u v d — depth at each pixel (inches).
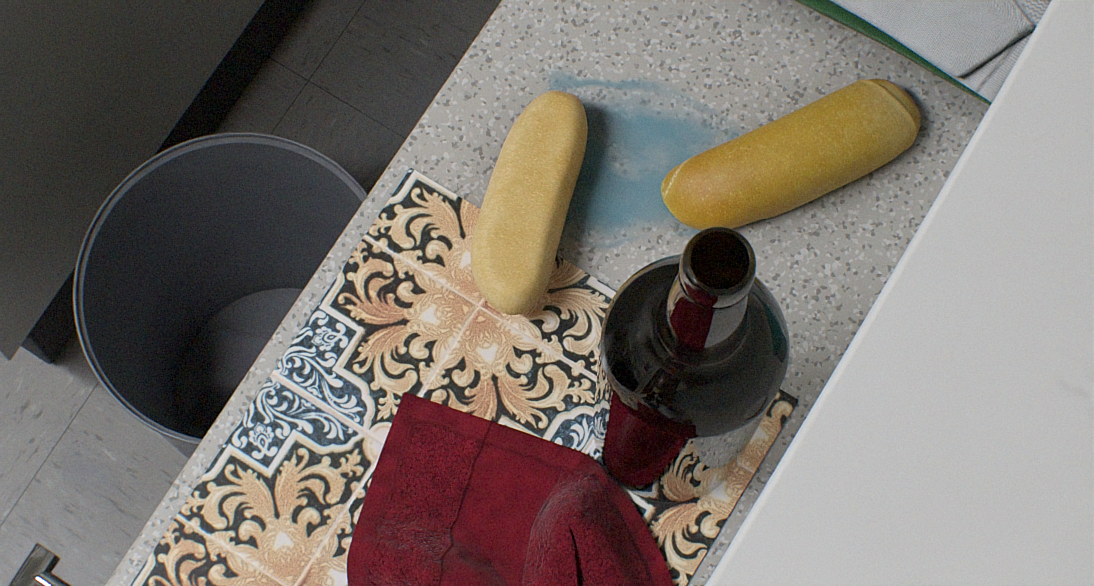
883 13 42.68
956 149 43.45
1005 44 42.71
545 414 41.61
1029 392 16.76
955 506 16.48
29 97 61.85
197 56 72.86
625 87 43.68
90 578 75.89
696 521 41.05
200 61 73.40
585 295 42.33
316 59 81.92
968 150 17.37
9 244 66.48
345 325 42.06
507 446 41.23
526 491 40.99
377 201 42.88
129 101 69.35
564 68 43.80
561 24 44.09
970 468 16.57
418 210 42.79
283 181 68.87
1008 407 16.72
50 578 42.23
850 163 42.17
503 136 43.34
